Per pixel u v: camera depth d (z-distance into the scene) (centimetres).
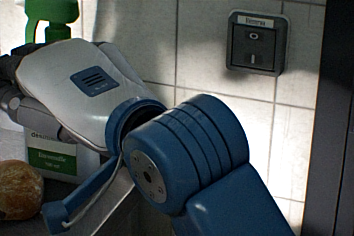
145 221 126.3
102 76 72.9
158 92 116.0
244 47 105.9
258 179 62.0
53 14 101.2
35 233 98.0
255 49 105.5
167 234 125.8
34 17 102.5
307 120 109.4
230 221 59.9
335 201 112.1
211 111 62.0
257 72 106.4
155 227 126.1
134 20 112.7
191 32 110.3
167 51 112.8
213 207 59.7
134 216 118.6
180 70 113.3
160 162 59.2
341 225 113.6
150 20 111.8
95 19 114.8
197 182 60.2
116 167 65.5
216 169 61.1
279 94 109.4
